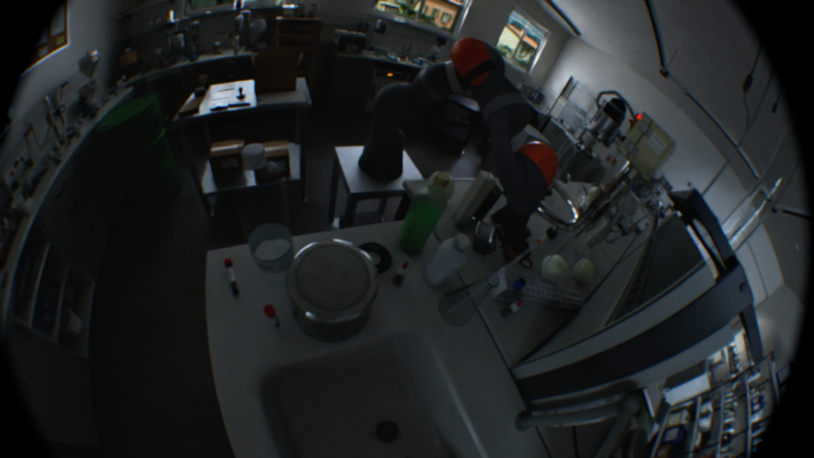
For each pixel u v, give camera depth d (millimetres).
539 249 903
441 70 664
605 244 1203
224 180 1449
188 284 1147
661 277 285
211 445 663
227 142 1466
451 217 847
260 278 512
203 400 802
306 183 1994
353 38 2220
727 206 1214
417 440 533
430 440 539
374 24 2458
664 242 470
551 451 396
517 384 542
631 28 1142
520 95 519
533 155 503
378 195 1094
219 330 404
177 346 903
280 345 437
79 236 547
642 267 486
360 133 2780
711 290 127
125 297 861
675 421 929
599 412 262
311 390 551
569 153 3802
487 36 3090
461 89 697
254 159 273
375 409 568
